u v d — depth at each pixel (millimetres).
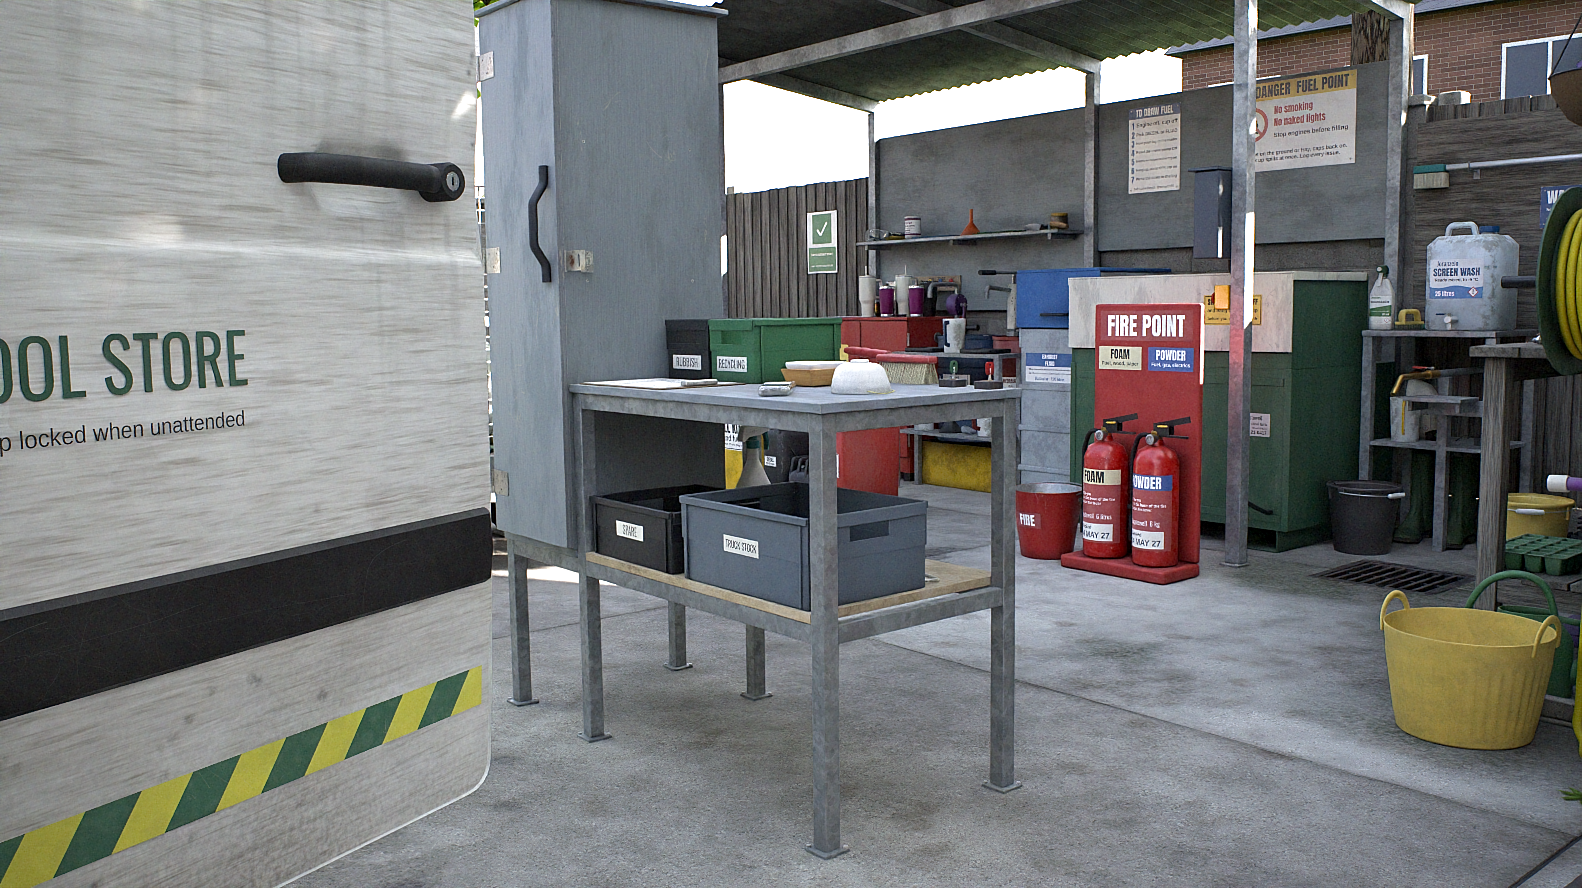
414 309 1443
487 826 2452
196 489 1200
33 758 1074
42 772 1084
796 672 3466
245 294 1240
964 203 7312
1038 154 6871
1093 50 6380
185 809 1218
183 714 1204
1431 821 2402
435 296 1471
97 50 1094
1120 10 5738
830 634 2268
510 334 3026
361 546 1376
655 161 2982
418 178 1388
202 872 1244
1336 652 3575
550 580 4683
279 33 1263
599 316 2917
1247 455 4730
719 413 2451
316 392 1323
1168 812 2474
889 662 3551
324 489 1338
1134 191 6415
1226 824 2411
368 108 1373
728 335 2913
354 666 1396
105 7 1098
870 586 2391
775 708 3158
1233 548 4756
